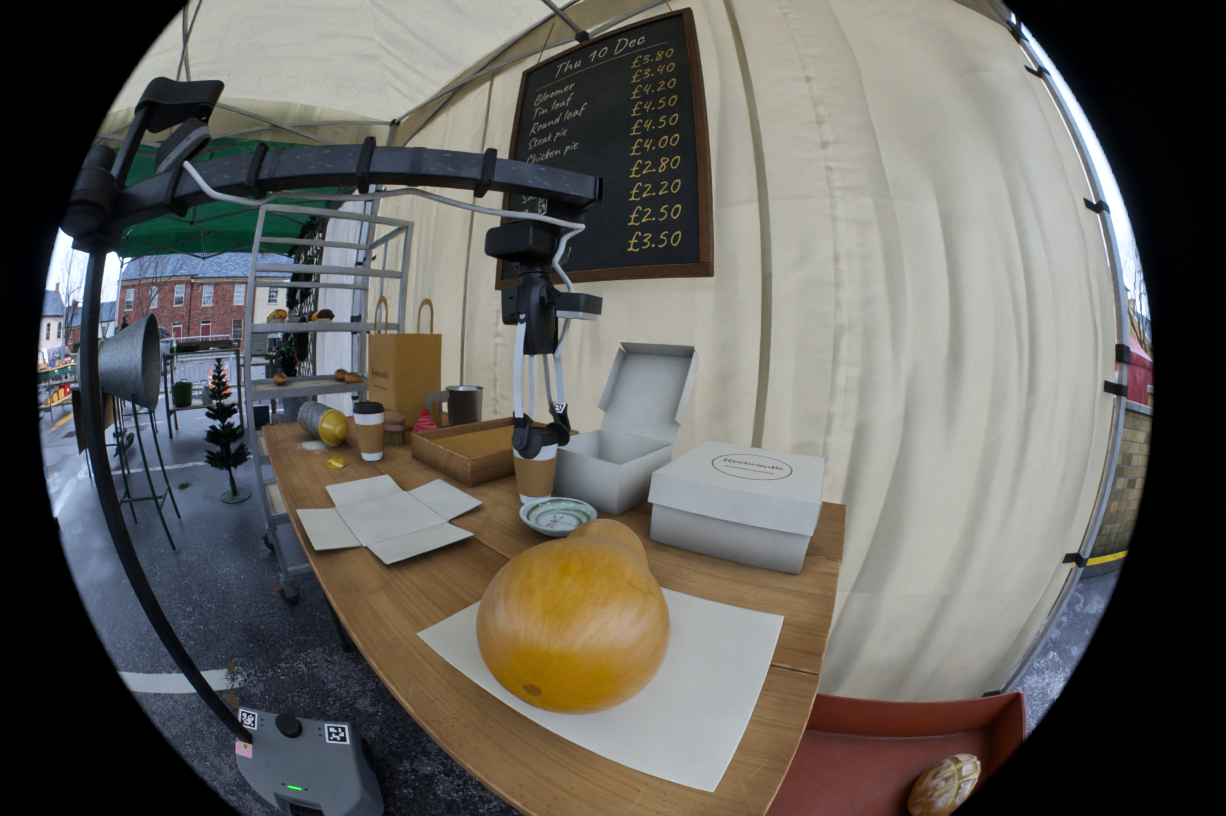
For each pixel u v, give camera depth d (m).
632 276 0.765
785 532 0.345
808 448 0.624
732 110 0.642
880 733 0.301
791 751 0.120
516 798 0.101
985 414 0.399
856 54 0.423
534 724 0.165
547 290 0.494
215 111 0.679
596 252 0.822
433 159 0.319
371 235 1.721
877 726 0.313
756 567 0.363
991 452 0.389
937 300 0.448
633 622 0.165
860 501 0.555
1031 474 0.310
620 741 0.153
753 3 0.522
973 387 0.413
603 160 0.792
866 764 0.244
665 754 0.139
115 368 0.496
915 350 0.486
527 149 0.938
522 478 0.513
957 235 0.401
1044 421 0.293
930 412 0.471
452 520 0.453
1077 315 0.203
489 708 0.173
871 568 0.528
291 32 0.629
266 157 0.219
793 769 0.315
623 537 0.289
